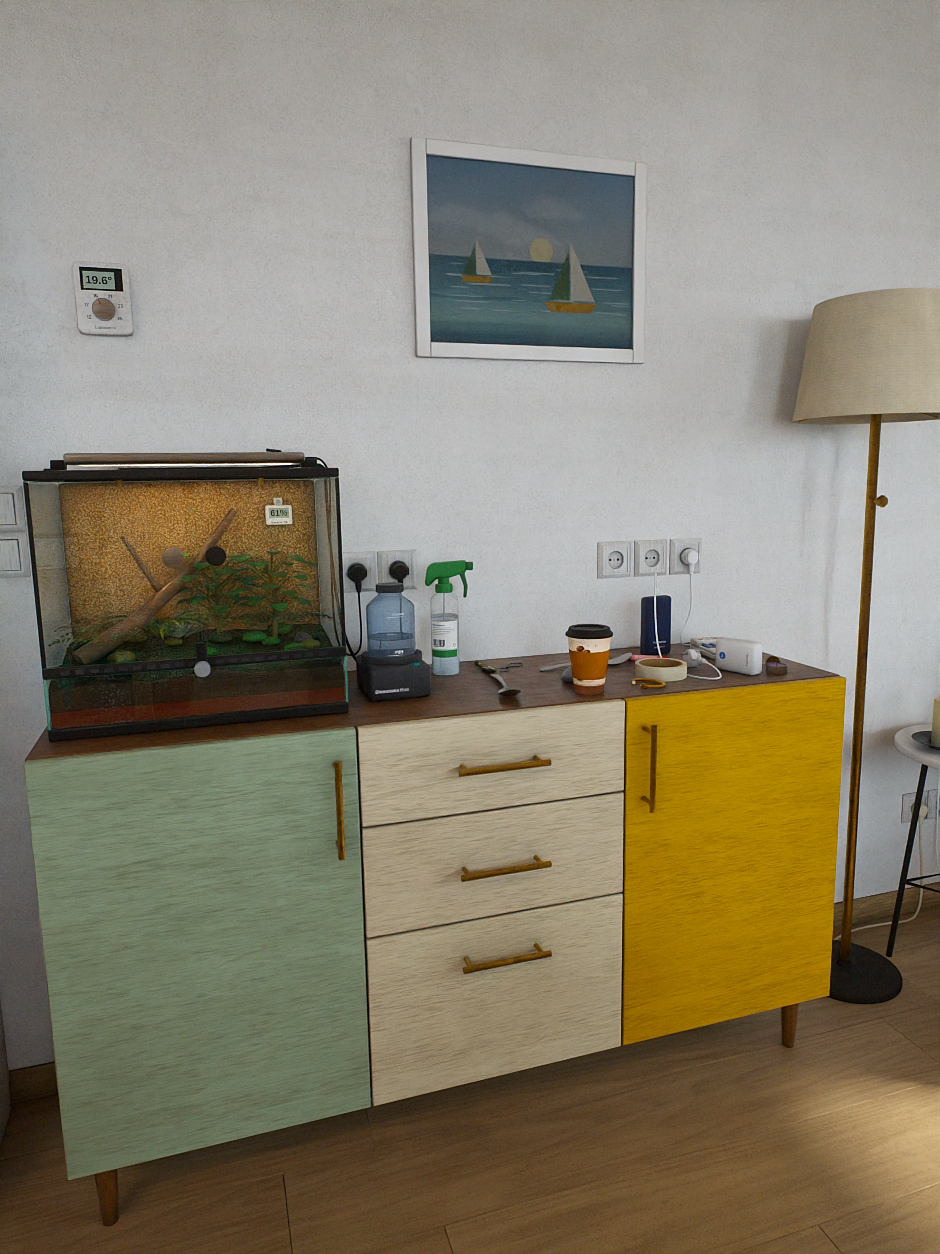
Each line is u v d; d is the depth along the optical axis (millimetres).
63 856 1202
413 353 1665
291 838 1303
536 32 1648
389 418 1669
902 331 1645
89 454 1351
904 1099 1606
